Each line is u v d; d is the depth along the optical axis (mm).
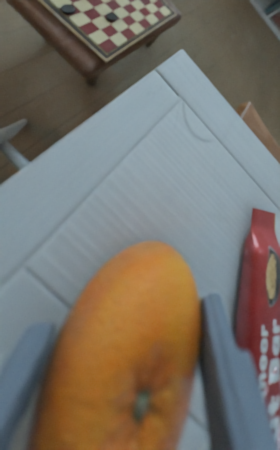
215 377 60
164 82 151
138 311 65
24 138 548
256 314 106
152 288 71
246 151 172
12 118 550
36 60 638
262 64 1475
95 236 93
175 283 75
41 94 610
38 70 631
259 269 118
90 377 54
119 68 795
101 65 453
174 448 57
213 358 64
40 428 50
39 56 648
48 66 652
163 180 121
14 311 72
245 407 52
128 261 79
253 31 1601
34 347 61
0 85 563
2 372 54
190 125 149
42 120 586
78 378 54
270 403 93
